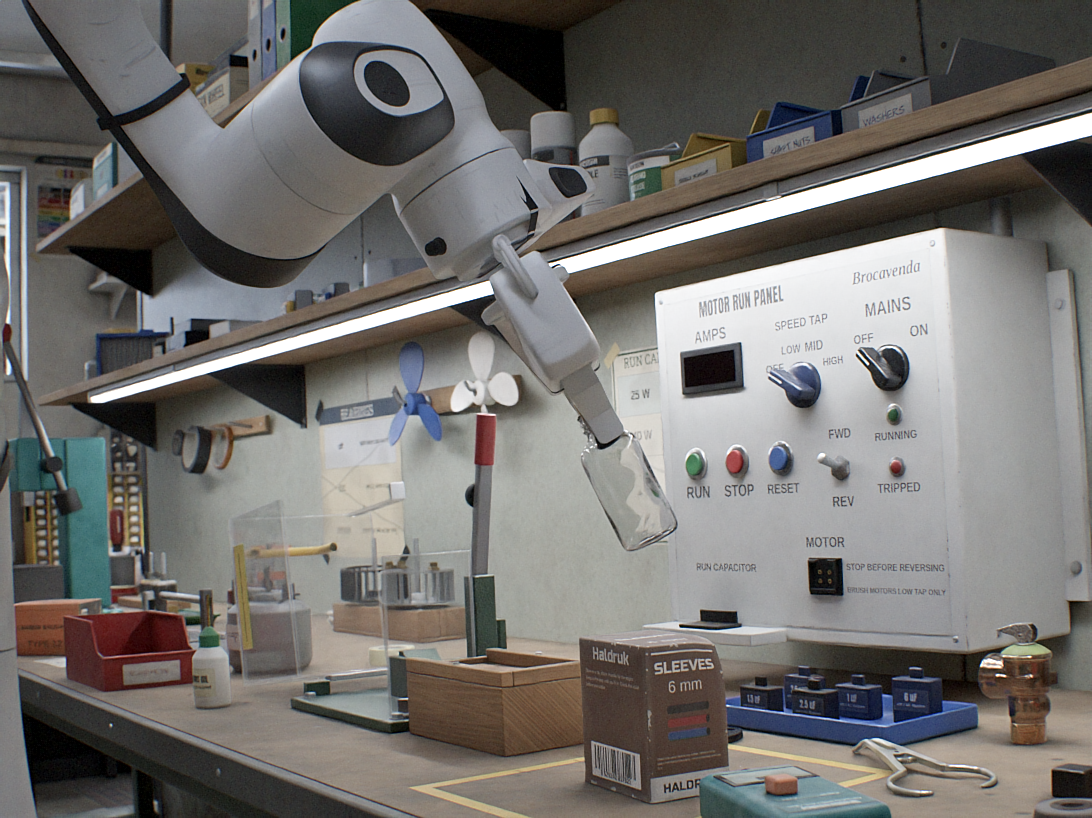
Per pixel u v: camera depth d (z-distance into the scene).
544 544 1.864
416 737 1.134
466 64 1.945
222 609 2.640
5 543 0.668
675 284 1.637
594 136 1.510
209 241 0.839
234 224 0.828
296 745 1.114
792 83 1.473
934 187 1.199
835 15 1.419
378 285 1.719
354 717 1.211
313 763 1.033
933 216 1.316
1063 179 1.042
